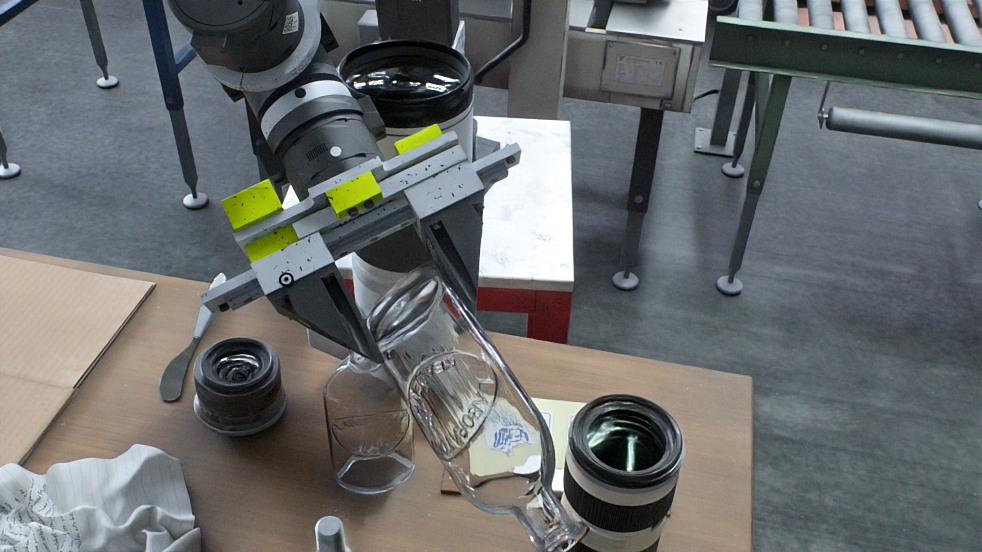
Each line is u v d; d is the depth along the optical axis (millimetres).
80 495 756
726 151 2832
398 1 862
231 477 783
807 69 1946
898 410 2045
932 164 2823
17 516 729
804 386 2093
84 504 755
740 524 761
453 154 536
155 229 2468
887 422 2018
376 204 529
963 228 2574
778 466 1916
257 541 736
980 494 1876
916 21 1995
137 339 906
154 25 2209
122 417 829
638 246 2249
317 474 787
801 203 2645
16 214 2501
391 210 536
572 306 2279
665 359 2147
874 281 2386
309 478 784
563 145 1141
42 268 969
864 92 3161
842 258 2456
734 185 2706
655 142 2053
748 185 2135
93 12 2898
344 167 524
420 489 779
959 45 1842
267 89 518
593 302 2293
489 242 988
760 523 1808
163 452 779
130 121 2883
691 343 2190
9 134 2806
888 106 3091
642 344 2183
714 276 2383
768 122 2025
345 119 539
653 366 897
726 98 2751
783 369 2133
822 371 2131
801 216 2596
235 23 466
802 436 1980
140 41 3299
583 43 1915
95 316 918
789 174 2758
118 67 3147
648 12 1953
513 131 1163
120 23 3404
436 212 528
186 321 927
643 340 2194
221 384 778
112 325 909
